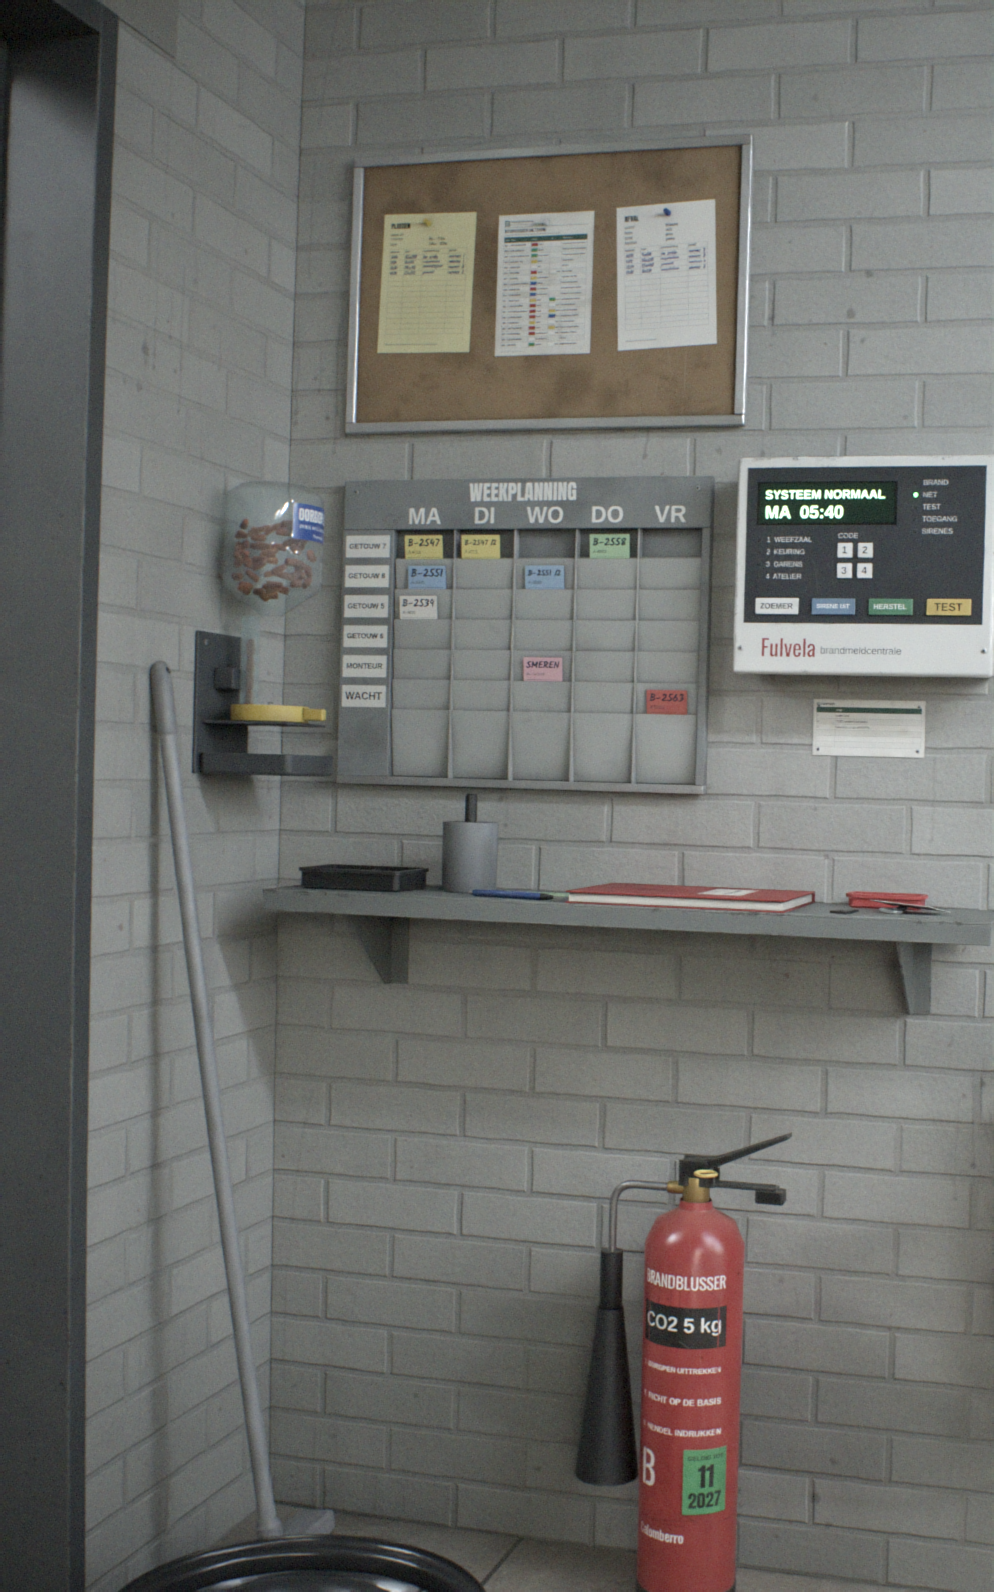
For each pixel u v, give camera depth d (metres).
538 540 2.659
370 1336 2.741
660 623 2.604
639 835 2.632
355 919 2.591
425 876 2.630
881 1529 2.563
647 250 2.607
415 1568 2.178
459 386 2.677
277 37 2.660
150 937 2.414
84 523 2.211
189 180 2.438
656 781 2.620
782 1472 2.595
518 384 2.656
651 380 2.609
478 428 2.665
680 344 2.597
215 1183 2.377
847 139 2.548
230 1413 2.662
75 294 2.208
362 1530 2.697
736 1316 2.454
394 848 2.721
